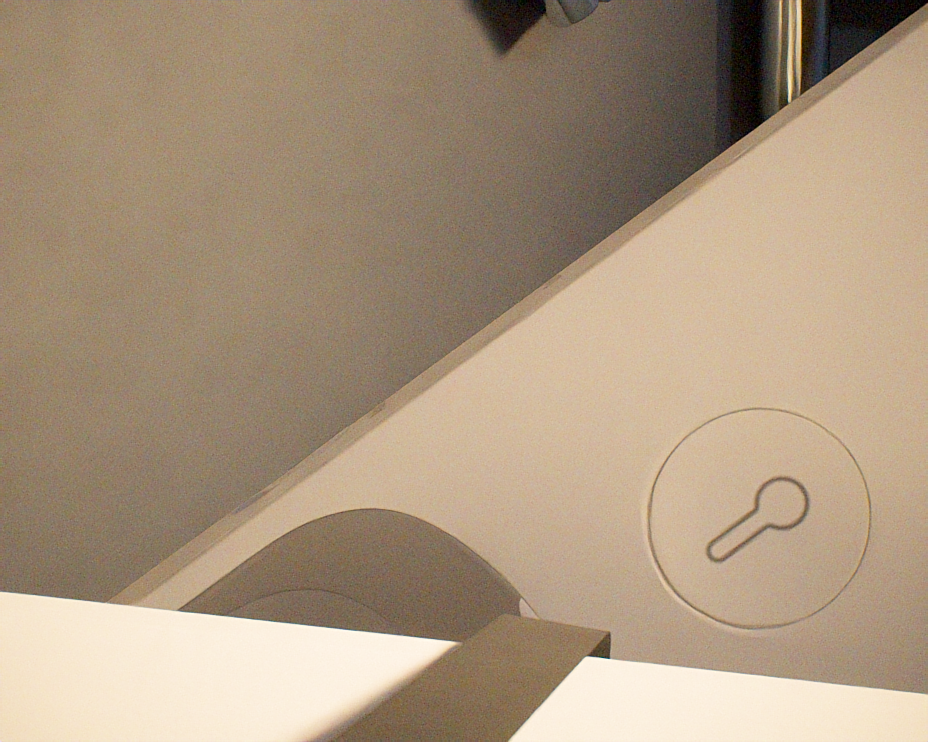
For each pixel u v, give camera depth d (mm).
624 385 164
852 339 164
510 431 164
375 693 131
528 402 164
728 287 164
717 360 164
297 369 320
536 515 164
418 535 164
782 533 165
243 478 319
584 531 165
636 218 169
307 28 312
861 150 163
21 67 291
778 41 347
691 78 348
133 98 300
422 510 164
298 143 314
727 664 166
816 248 164
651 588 165
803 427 165
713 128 352
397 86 321
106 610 139
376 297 325
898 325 164
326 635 139
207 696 128
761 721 133
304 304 319
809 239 164
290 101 312
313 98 314
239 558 164
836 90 163
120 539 310
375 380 327
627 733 129
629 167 345
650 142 346
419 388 166
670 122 348
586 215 342
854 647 166
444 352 333
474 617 165
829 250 164
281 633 138
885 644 166
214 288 311
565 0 323
